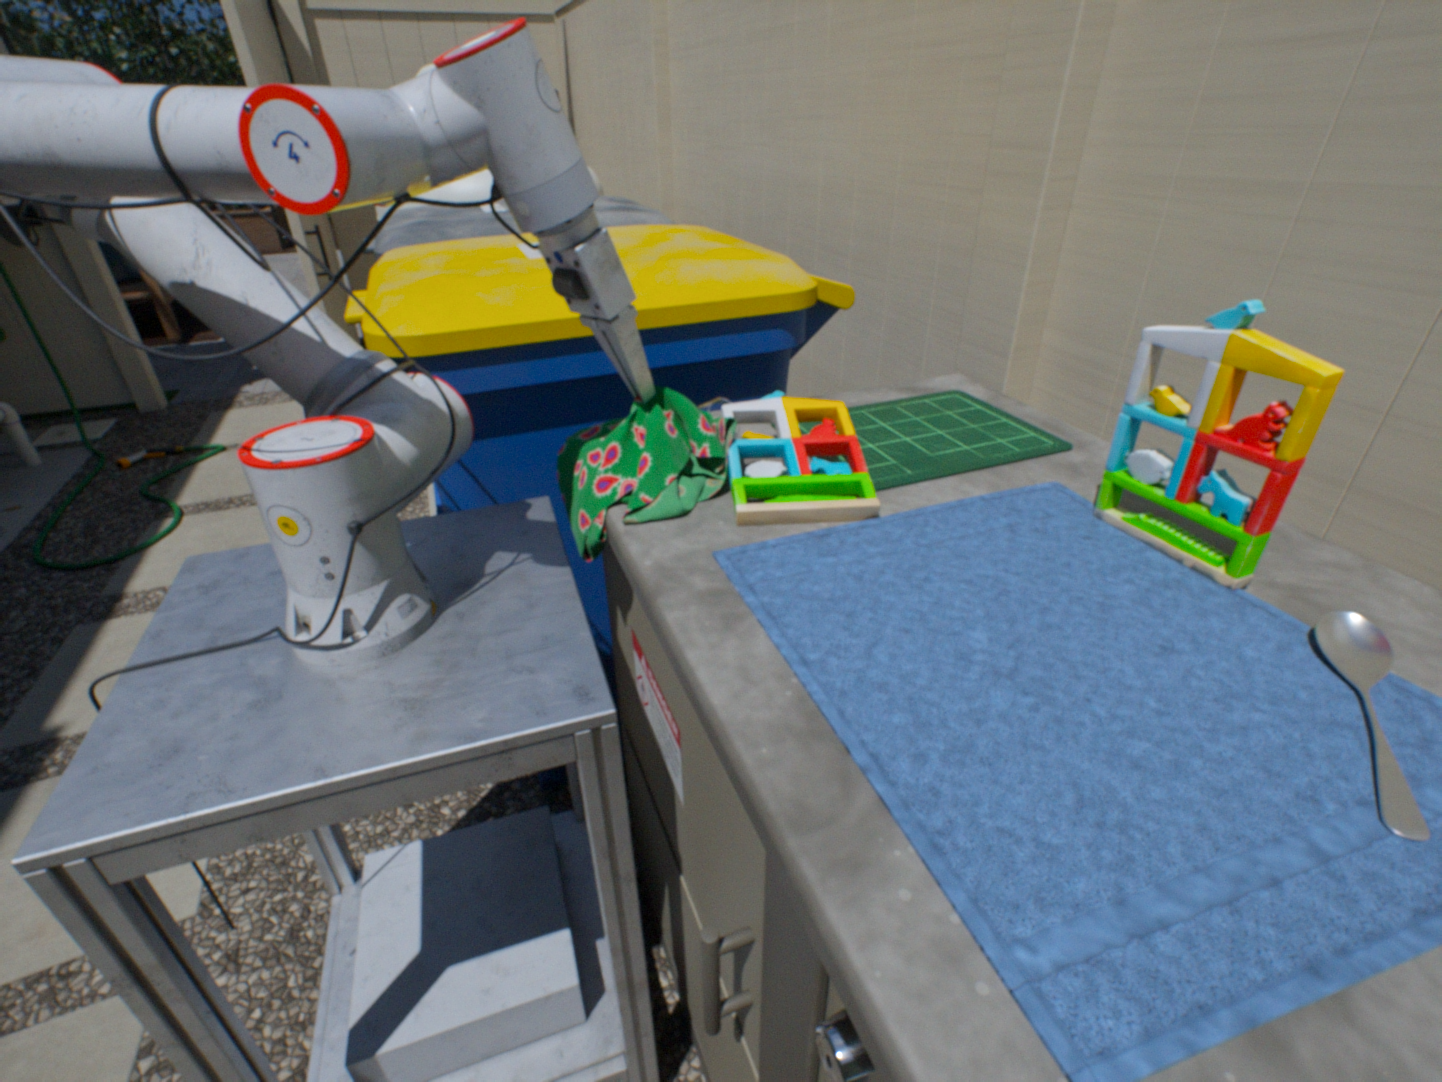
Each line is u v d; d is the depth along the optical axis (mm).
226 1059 711
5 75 639
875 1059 333
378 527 693
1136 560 636
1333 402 766
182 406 3675
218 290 719
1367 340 730
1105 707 484
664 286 1050
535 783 1562
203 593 829
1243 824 406
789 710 495
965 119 1173
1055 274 1067
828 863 394
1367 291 722
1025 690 500
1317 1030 323
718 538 693
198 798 579
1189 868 383
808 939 447
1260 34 767
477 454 1079
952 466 808
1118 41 909
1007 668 520
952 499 749
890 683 509
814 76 1561
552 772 1507
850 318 1619
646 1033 943
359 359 761
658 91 2371
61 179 551
